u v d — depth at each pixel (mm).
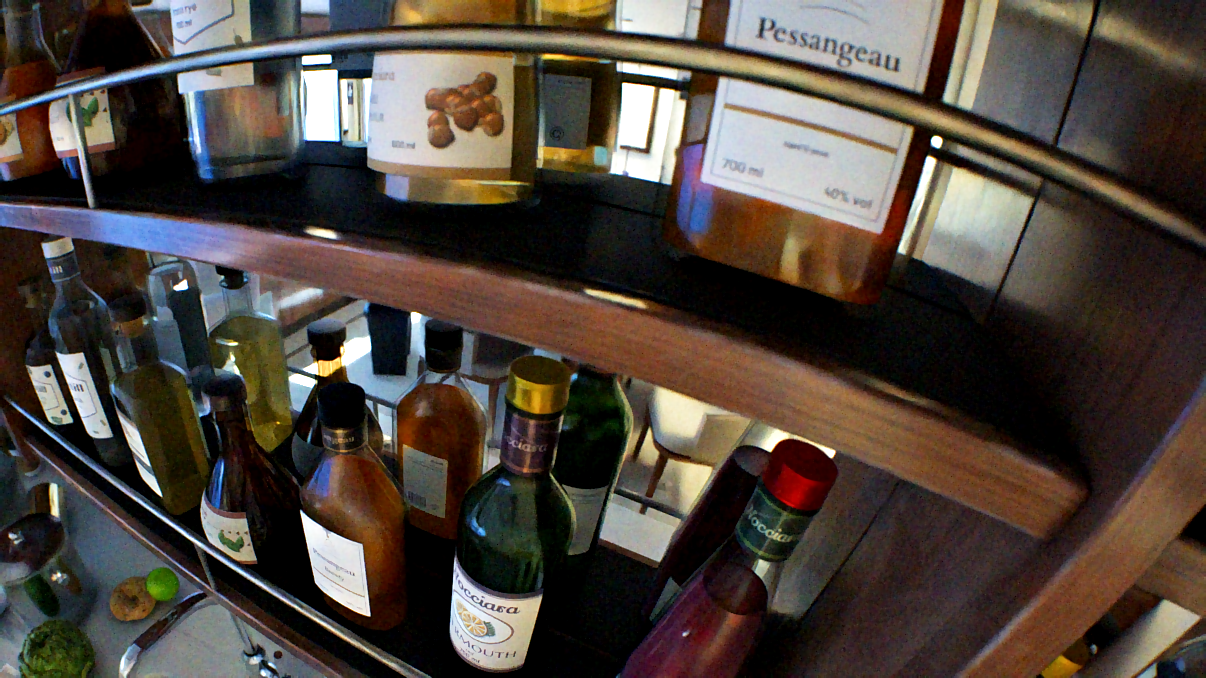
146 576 940
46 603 768
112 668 784
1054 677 173
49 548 761
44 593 757
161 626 555
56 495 990
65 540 796
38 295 592
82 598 837
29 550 747
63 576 761
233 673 802
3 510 979
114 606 847
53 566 760
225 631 862
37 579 738
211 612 890
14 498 1007
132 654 527
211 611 892
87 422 598
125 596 871
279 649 844
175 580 875
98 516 1052
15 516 1014
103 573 936
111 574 936
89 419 593
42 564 740
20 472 1150
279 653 681
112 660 795
